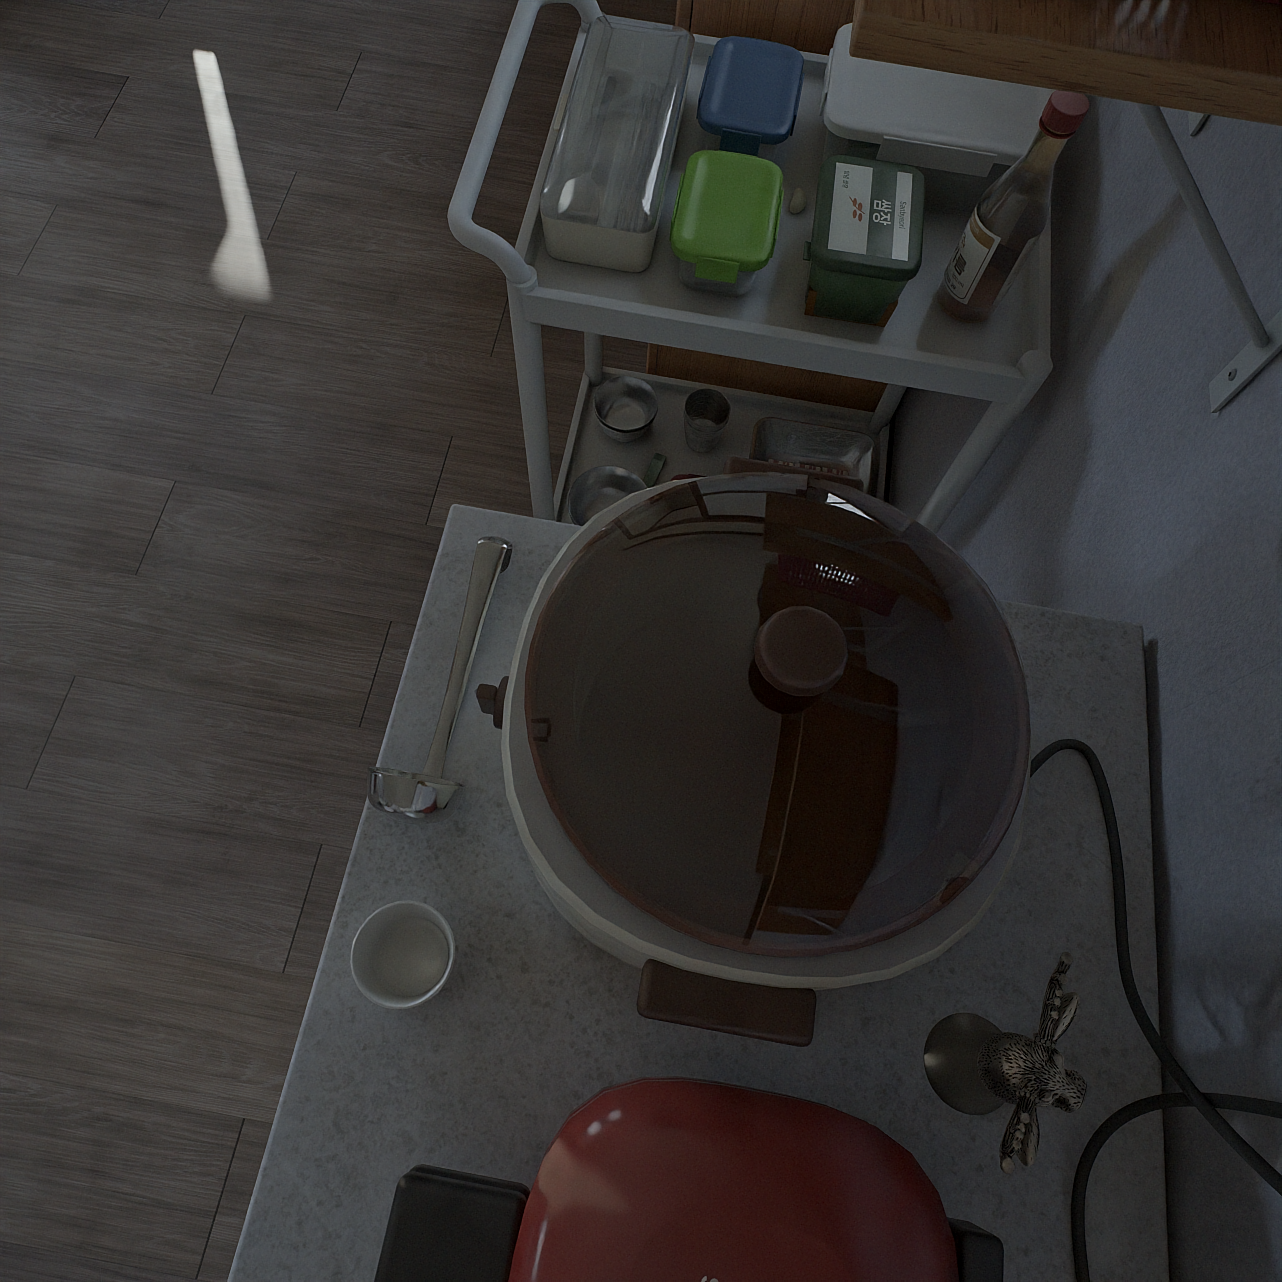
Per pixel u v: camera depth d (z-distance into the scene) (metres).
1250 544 0.550
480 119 0.891
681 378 1.597
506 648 0.610
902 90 0.904
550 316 0.893
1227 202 0.644
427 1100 0.508
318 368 1.711
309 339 1.735
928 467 1.321
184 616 1.516
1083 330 0.855
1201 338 0.646
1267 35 0.384
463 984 0.531
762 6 1.004
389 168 1.905
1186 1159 0.510
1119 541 0.713
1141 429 0.710
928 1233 0.417
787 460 1.530
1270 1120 0.453
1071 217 0.936
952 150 0.878
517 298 0.877
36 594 1.519
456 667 0.591
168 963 1.317
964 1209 0.500
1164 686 0.615
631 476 1.437
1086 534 0.773
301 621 1.522
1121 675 0.622
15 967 1.306
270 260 1.801
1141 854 0.577
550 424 1.687
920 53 0.389
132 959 1.317
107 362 1.696
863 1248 0.406
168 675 1.477
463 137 1.947
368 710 1.470
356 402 1.687
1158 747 0.609
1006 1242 0.495
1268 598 0.525
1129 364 0.749
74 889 1.349
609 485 1.462
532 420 1.055
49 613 1.508
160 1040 1.280
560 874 0.410
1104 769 0.596
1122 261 0.797
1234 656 0.546
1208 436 0.615
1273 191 0.591
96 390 1.672
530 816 0.419
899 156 0.893
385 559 1.571
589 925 0.423
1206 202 0.673
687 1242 0.402
